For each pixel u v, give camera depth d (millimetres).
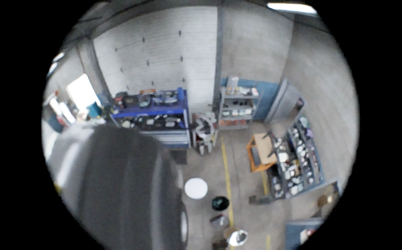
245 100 3444
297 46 1606
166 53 2275
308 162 1694
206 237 1811
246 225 1958
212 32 1937
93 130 672
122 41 1754
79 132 631
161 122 2791
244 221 2060
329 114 1107
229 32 1953
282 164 2245
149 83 2862
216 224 1838
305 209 1668
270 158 2503
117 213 317
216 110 3870
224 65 2654
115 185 432
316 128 1543
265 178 2855
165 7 1367
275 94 3278
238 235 1414
